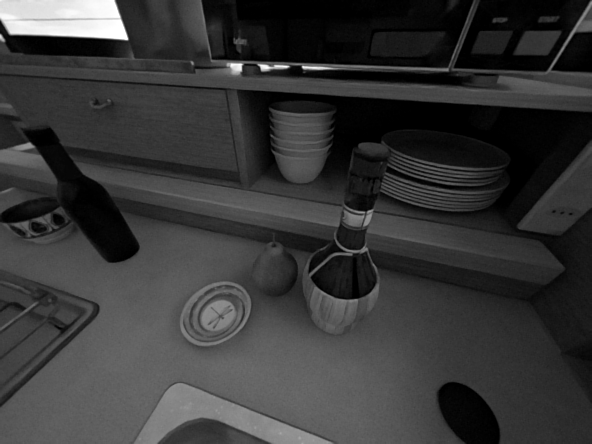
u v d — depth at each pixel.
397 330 0.305
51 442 0.211
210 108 0.347
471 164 0.362
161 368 0.262
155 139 0.415
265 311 0.323
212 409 0.231
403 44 0.253
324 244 0.397
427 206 0.354
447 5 0.207
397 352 0.282
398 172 0.408
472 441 0.213
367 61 0.273
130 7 0.366
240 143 0.370
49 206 0.447
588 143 0.250
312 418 0.229
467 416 0.226
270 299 0.339
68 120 0.448
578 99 0.224
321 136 0.373
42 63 0.405
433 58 0.251
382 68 0.273
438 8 0.227
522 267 0.293
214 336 0.283
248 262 0.398
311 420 0.228
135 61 0.354
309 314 0.304
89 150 0.513
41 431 0.217
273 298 0.341
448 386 0.248
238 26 0.299
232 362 0.269
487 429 0.219
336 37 0.270
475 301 0.344
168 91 0.349
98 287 0.350
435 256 0.322
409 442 0.216
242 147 0.373
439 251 0.314
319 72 0.427
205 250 0.420
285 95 0.517
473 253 0.301
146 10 0.364
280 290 0.311
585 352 0.274
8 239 0.433
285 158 0.390
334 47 0.276
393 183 0.379
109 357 0.270
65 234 0.439
